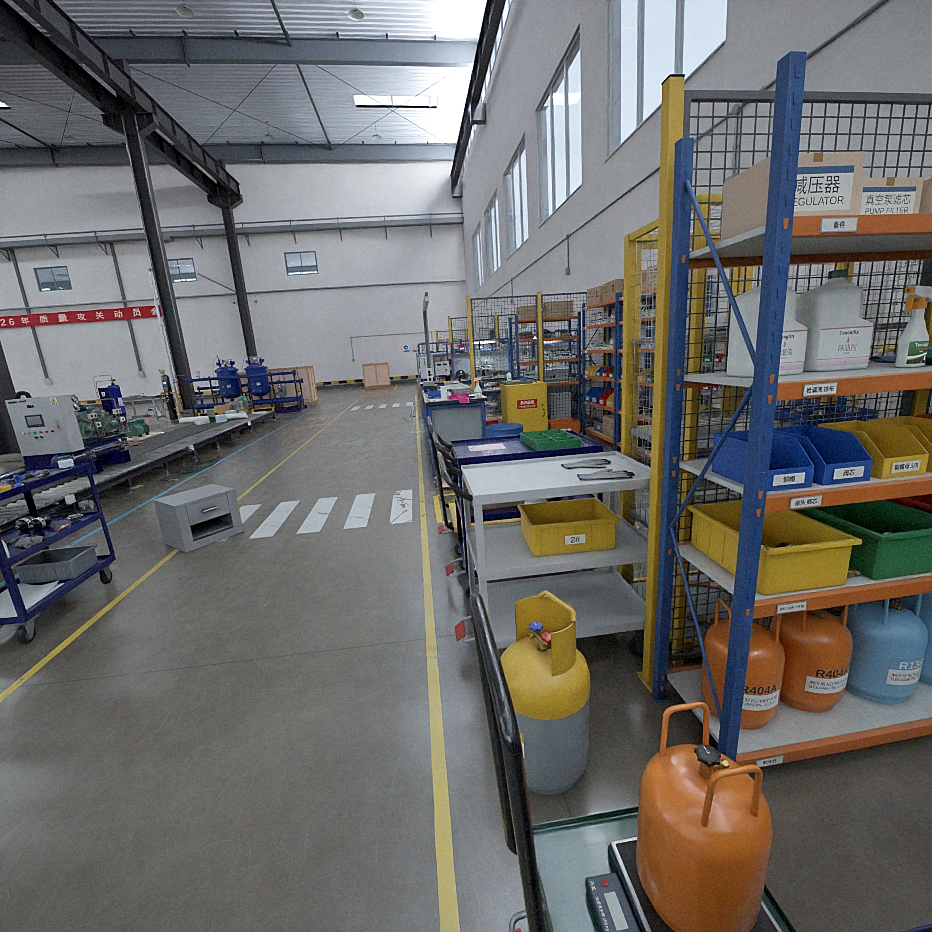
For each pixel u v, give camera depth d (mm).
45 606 2607
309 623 2559
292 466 6483
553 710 1362
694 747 967
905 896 1127
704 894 823
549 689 1365
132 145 13746
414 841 1364
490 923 1149
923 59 2502
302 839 1389
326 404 15306
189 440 7767
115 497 5489
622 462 2175
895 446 1357
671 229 1469
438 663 2157
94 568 3028
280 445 8221
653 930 912
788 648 1561
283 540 3790
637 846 974
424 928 1148
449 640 2325
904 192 1175
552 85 8559
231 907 1217
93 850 1385
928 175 2551
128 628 2622
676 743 1635
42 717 1958
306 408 14454
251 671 2185
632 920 942
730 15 3903
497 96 12773
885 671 1537
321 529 3980
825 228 1033
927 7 2447
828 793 1409
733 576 1432
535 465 2230
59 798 1567
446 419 5220
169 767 1674
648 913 942
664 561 1676
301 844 1374
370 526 3972
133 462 6228
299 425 10661
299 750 1718
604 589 2322
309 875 1287
